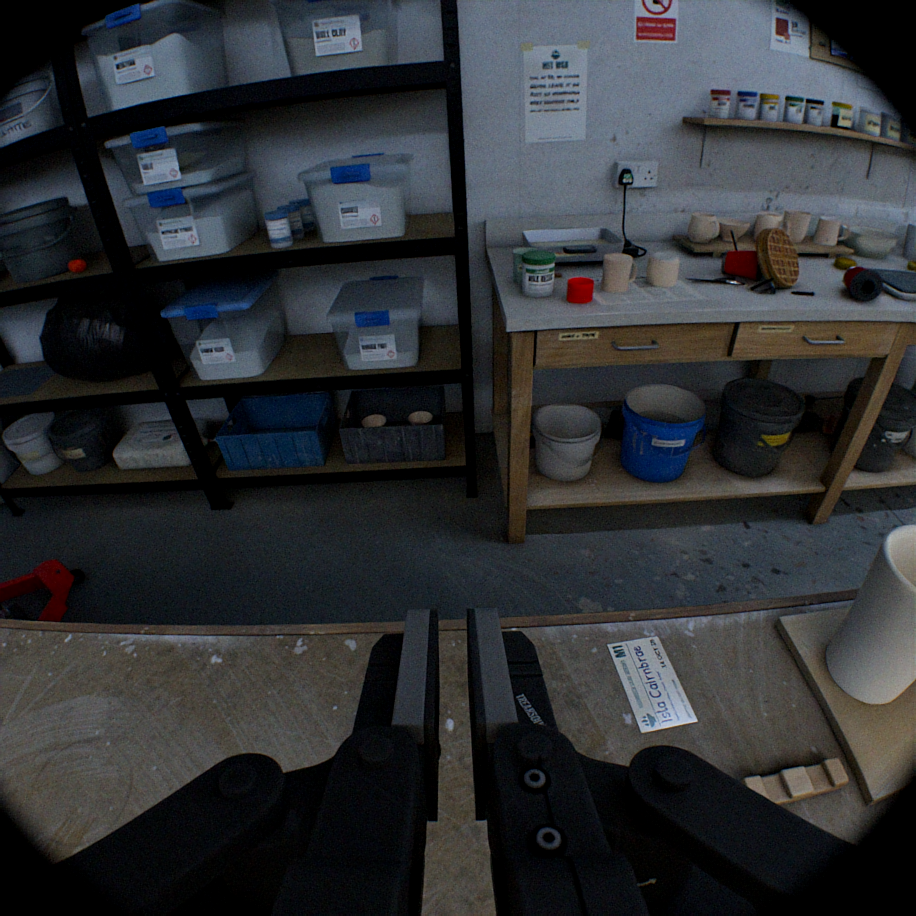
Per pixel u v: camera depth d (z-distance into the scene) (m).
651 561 1.670
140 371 1.779
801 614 0.441
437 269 1.897
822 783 0.322
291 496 2.077
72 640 0.481
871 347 1.304
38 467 2.025
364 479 1.945
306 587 1.678
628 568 1.654
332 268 1.893
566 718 0.398
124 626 0.496
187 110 1.195
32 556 1.861
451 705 0.414
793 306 1.226
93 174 1.274
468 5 1.387
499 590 1.618
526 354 1.338
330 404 2.103
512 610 1.552
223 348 1.639
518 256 1.409
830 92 1.468
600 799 0.064
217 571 1.759
